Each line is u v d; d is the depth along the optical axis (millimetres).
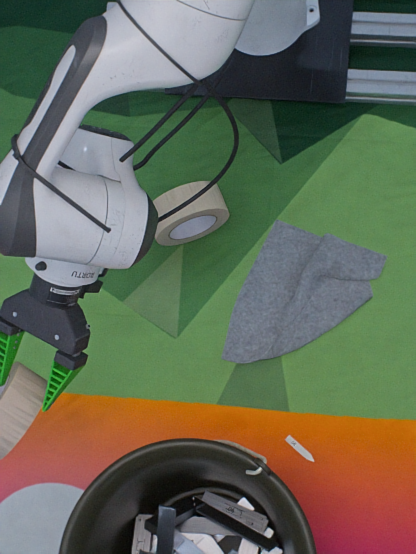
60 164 930
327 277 1377
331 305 1366
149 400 1367
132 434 1357
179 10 768
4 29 1555
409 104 1431
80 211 869
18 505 1351
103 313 1409
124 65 794
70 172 895
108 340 1397
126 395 1373
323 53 1424
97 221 879
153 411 1362
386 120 1433
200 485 1320
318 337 1361
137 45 785
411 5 1478
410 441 1308
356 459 1310
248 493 1257
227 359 1364
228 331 1377
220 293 1395
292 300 1357
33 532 1338
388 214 1395
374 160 1419
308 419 1332
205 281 1403
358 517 1290
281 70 1425
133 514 1248
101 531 1159
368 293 1366
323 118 1447
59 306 1031
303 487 1309
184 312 1394
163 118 910
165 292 1406
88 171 952
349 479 1305
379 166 1416
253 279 1392
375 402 1327
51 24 1547
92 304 1415
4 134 1506
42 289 1024
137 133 1478
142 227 908
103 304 1413
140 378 1377
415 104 1429
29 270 1441
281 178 1430
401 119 1431
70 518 1103
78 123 828
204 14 771
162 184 1451
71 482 1350
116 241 899
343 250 1381
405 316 1353
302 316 1353
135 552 1234
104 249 900
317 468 1314
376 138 1428
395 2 1482
